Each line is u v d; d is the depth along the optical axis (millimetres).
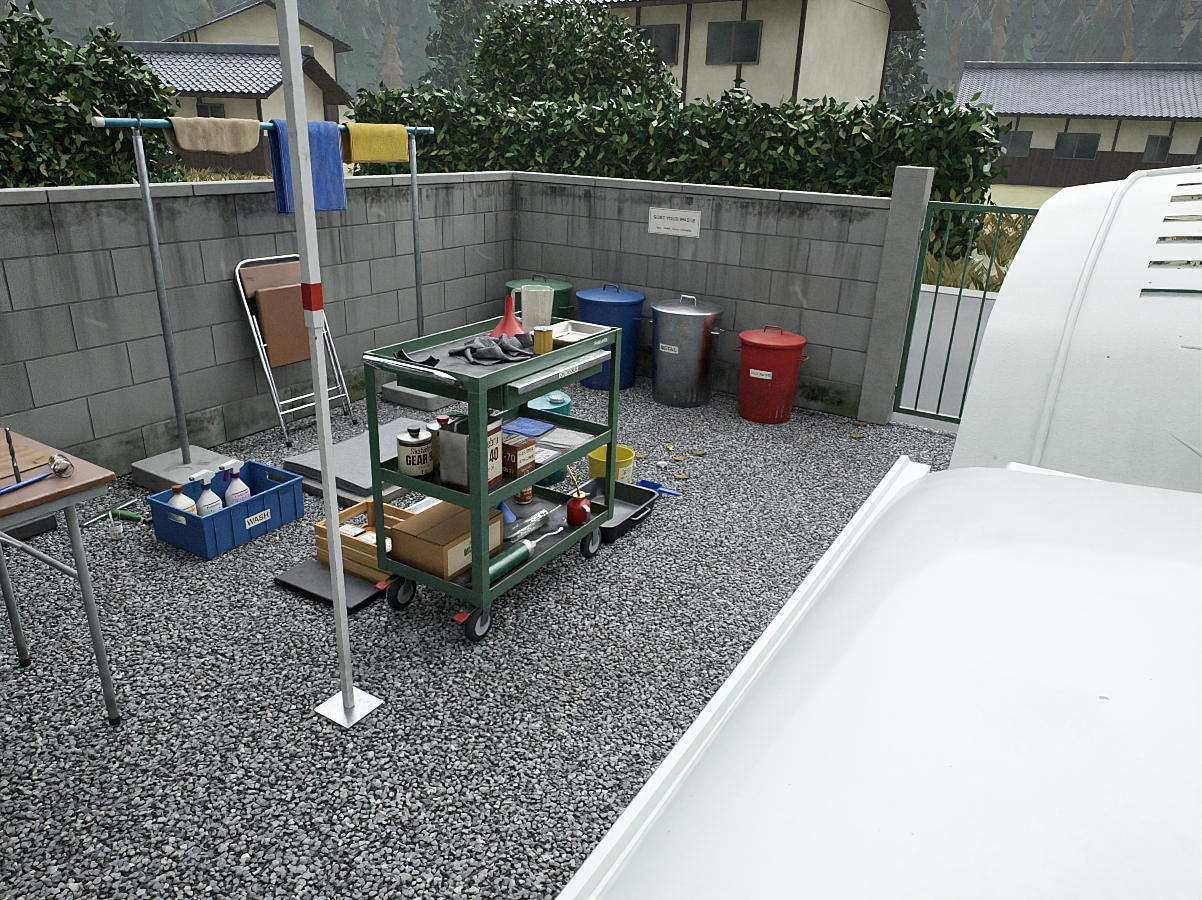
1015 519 510
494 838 1862
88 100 5561
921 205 4199
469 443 2289
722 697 402
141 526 3206
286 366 4245
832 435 4464
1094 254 1006
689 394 4772
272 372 4180
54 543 3049
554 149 12409
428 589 2850
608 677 2417
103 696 2271
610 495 3007
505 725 2212
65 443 3390
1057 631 384
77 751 2065
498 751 2120
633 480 3787
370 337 4696
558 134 12163
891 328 4451
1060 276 1017
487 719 2239
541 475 2583
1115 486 582
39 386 3258
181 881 1734
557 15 16996
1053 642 376
